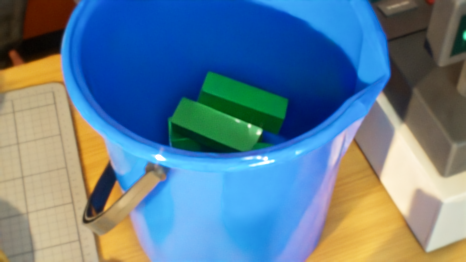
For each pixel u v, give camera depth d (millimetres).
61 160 926
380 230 869
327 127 617
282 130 928
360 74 701
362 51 691
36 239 862
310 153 651
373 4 868
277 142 935
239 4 809
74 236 864
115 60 775
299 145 607
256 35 836
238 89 863
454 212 796
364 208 886
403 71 794
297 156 609
